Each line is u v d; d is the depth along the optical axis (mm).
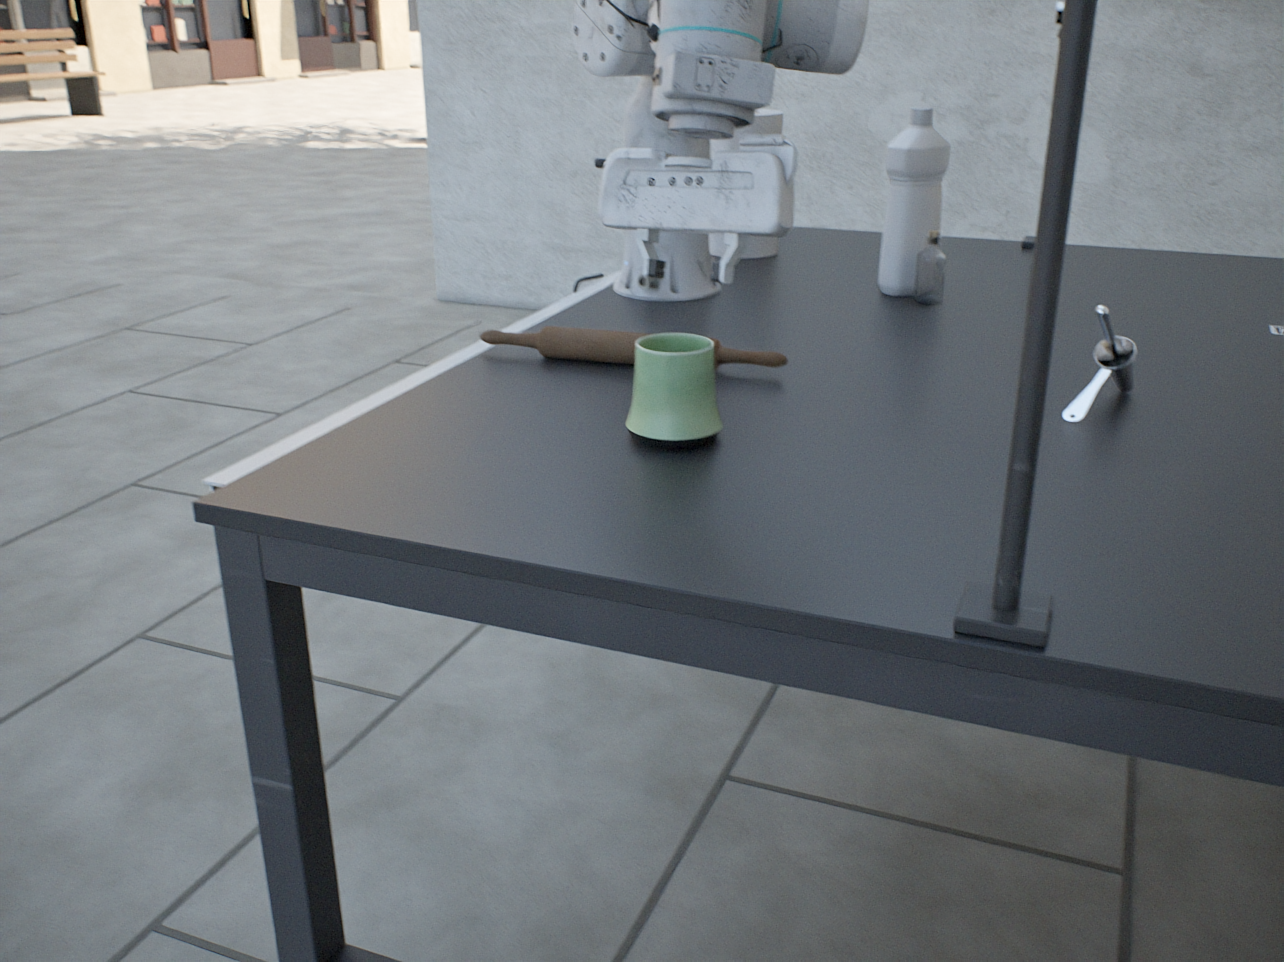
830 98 4029
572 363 1413
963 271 1887
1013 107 3821
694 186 1118
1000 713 816
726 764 1912
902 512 998
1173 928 1573
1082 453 1127
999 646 791
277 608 1061
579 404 1269
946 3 3790
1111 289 1766
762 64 1065
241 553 1037
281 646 1074
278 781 1123
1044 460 1110
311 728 1135
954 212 4004
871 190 4084
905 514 994
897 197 1682
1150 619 825
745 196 1087
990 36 3775
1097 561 910
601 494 1037
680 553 925
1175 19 3566
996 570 809
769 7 1161
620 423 1211
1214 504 1012
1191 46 3574
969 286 1788
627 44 1543
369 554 969
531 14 4330
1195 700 751
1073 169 703
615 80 4296
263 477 1077
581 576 896
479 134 4578
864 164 4062
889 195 1694
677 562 911
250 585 1046
